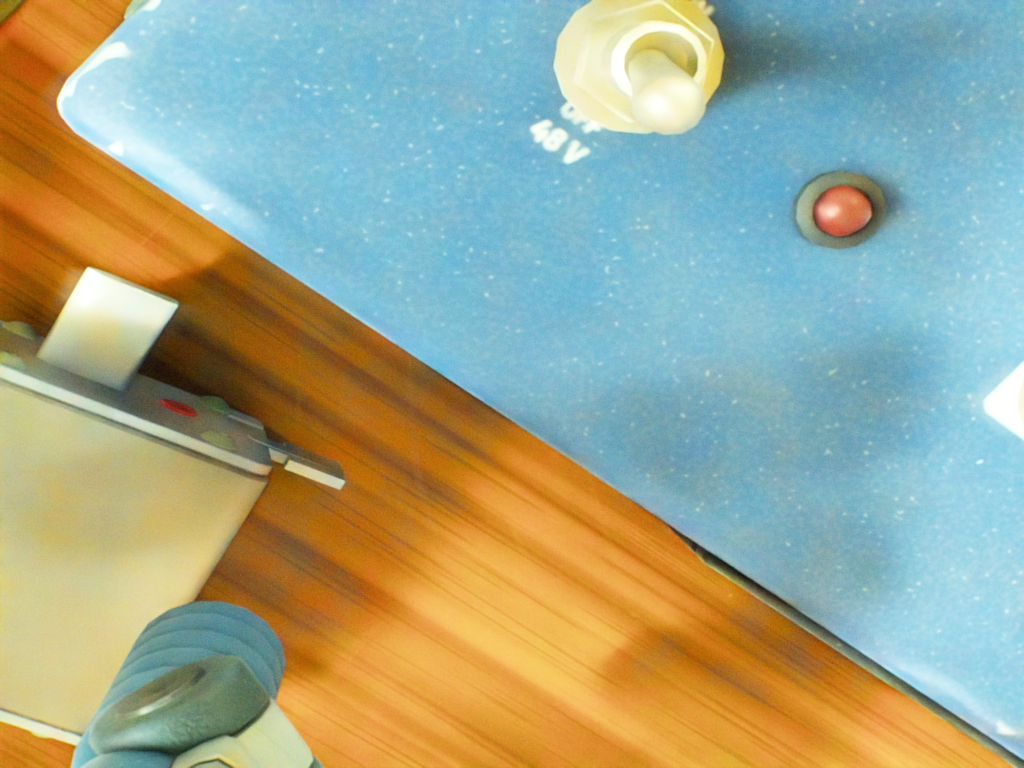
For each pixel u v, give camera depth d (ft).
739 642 0.947
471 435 0.893
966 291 0.617
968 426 0.630
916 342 0.619
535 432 0.612
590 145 0.582
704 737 0.958
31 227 0.832
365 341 0.872
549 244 0.588
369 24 0.561
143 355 0.802
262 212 0.570
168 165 0.563
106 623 0.786
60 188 0.829
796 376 0.614
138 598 0.786
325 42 0.560
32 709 0.791
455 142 0.574
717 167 0.591
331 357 0.871
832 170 0.598
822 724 0.967
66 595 0.780
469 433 0.892
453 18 0.564
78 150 0.826
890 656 0.651
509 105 0.574
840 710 0.967
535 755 0.944
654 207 0.591
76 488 0.769
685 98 0.499
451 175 0.577
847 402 0.620
